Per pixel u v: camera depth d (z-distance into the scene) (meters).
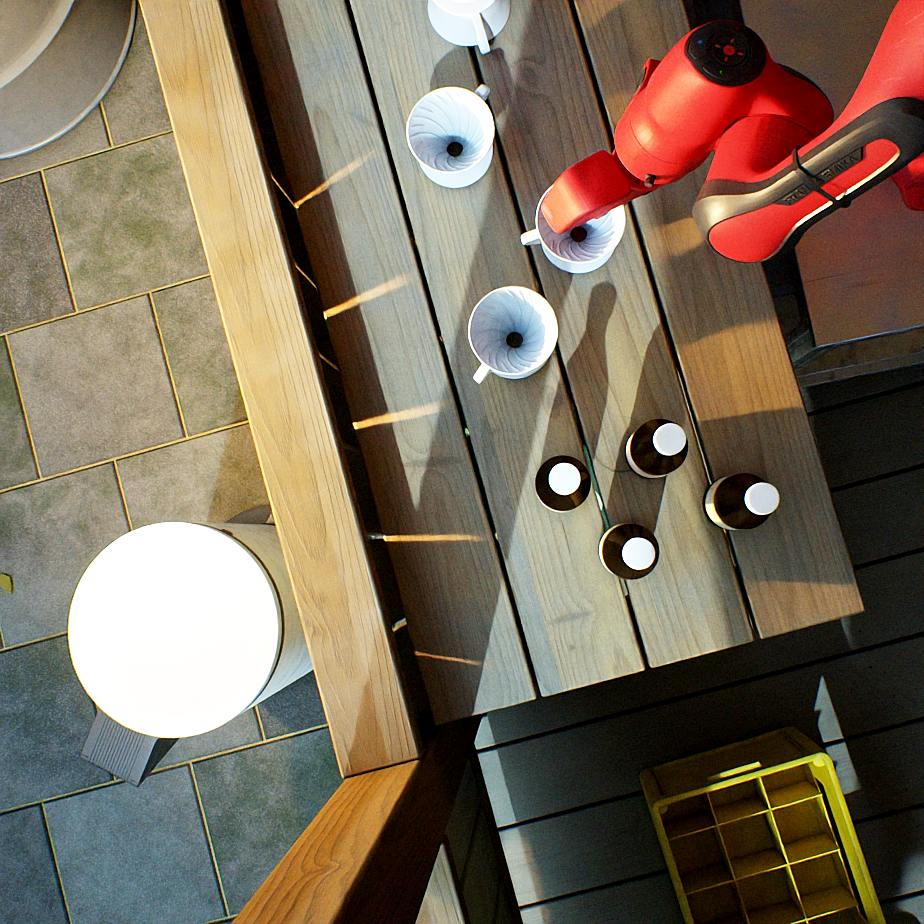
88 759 1.719
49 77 2.195
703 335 1.401
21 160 2.383
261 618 1.684
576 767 2.225
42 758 2.302
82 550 2.322
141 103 2.370
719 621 1.380
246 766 2.273
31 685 2.313
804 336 1.553
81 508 2.327
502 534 1.404
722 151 1.114
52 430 2.341
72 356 2.348
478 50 1.444
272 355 1.326
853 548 2.212
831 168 0.996
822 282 1.491
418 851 1.109
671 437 1.173
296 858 0.964
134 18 2.372
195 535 1.700
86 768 2.294
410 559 1.411
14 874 2.292
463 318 1.424
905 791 2.178
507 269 1.424
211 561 1.692
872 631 2.200
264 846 2.261
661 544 1.390
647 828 2.208
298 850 0.993
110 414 2.334
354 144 1.448
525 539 1.402
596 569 1.394
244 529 1.890
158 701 1.684
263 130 1.676
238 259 1.336
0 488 2.345
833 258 1.492
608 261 1.416
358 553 1.305
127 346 2.341
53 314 2.358
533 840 2.223
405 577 1.410
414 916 1.005
